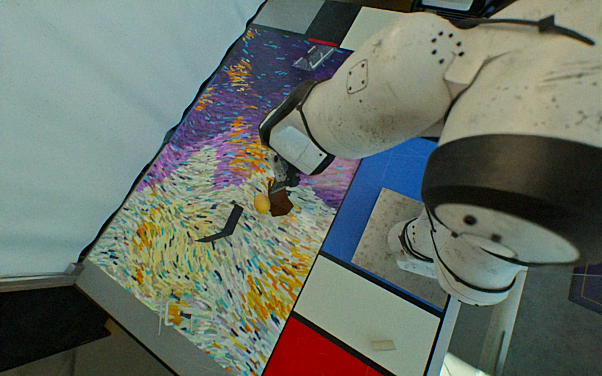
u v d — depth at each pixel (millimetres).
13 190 666
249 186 898
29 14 571
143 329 784
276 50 1123
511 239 118
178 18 893
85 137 779
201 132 1030
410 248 552
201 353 728
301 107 287
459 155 128
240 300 761
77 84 708
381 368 638
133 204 962
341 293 718
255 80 1080
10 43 564
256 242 818
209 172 951
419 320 660
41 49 618
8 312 943
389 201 779
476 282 339
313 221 808
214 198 906
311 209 824
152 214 930
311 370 664
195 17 956
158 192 961
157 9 821
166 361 738
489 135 118
